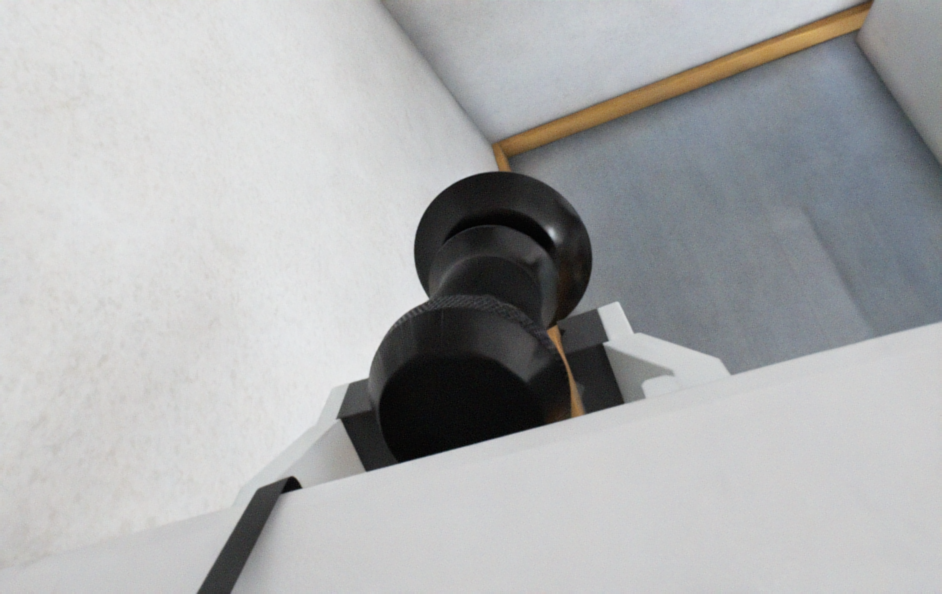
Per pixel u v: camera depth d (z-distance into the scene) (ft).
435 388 0.369
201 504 0.690
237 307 0.879
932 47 2.596
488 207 0.618
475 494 0.264
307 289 1.081
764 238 3.066
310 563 0.263
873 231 2.885
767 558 0.190
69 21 0.768
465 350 0.358
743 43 3.203
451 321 0.375
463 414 0.369
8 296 0.567
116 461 0.610
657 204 3.344
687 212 3.264
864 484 0.200
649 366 0.347
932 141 2.861
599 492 0.238
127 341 0.676
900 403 0.224
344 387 0.468
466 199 0.633
